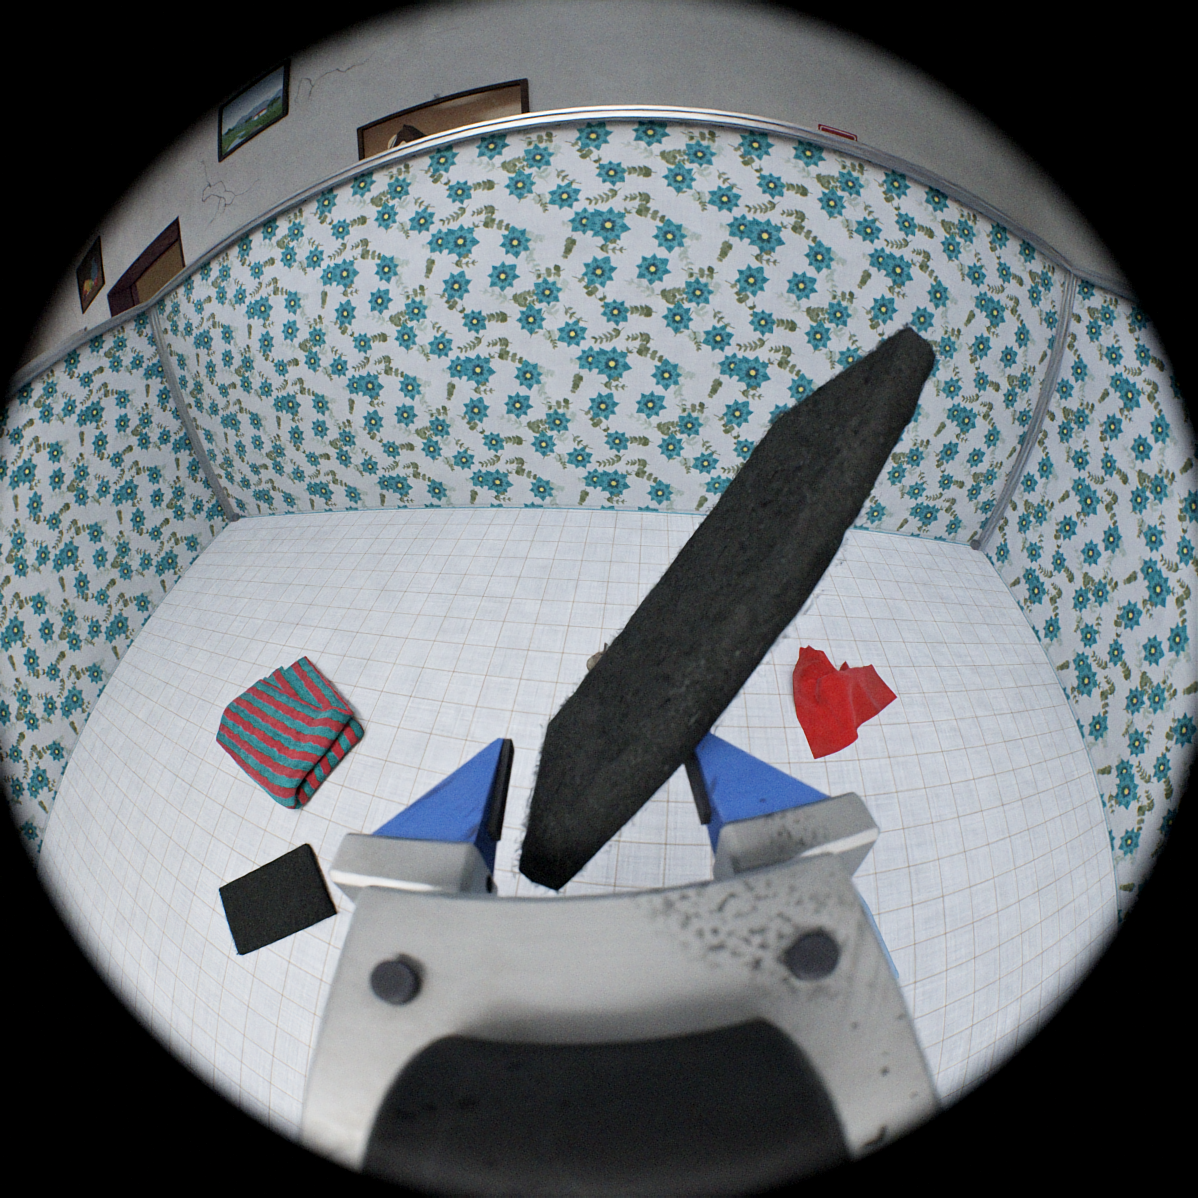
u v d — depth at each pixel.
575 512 0.753
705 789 0.078
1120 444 0.237
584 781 0.079
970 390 0.458
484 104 0.623
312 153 0.652
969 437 0.517
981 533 0.642
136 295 0.972
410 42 0.351
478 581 0.631
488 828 0.073
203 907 0.246
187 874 0.269
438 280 0.481
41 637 0.282
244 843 0.322
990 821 0.299
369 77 0.445
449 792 0.078
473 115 0.653
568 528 0.719
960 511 0.624
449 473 0.735
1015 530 0.546
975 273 0.316
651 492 0.721
